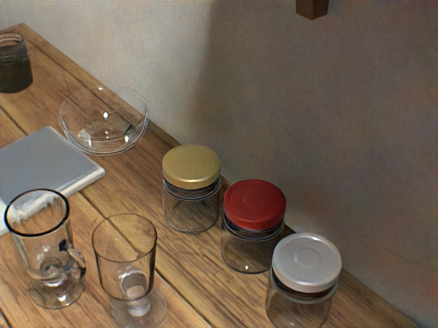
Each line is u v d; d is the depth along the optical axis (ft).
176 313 2.173
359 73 1.898
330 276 1.918
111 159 2.898
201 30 2.496
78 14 3.400
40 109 3.236
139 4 2.805
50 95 3.355
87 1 3.235
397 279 2.172
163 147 2.988
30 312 2.142
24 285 2.244
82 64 3.659
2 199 2.528
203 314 2.182
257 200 2.211
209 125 2.772
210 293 2.255
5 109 3.235
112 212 2.598
